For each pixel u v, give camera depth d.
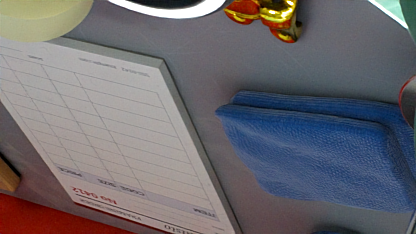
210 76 0.448
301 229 0.557
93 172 0.608
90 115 0.532
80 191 0.651
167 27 0.427
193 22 0.414
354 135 0.397
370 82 0.394
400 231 0.501
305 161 0.432
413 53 0.363
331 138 0.406
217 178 0.545
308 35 0.384
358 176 0.422
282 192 0.469
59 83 0.514
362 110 0.401
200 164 0.524
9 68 0.526
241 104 0.440
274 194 0.475
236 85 0.445
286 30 0.375
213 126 0.492
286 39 0.385
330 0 0.358
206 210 0.578
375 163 0.404
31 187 0.713
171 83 0.466
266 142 0.436
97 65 0.475
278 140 0.423
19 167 0.685
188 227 0.618
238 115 0.430
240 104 0.440
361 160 0.408
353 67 0.390
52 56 0.489
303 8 0.370
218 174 0.541
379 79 0.389
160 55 0.452
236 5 0.374
